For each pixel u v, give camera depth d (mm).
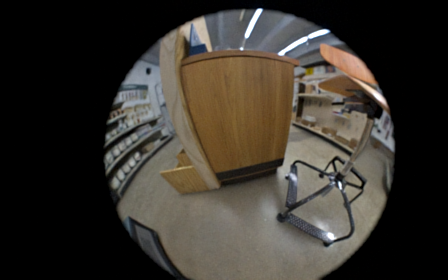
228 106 356
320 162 824
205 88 282
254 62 261
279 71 302
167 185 660
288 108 431
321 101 1319
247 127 441
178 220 394
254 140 498
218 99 326
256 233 372
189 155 432
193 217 438
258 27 813
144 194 494
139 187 550
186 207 496
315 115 1634
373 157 648
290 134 1576
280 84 343
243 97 349
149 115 1360
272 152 591
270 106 403
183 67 194
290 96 390
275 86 346
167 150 1417
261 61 262
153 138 1594
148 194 512
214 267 183
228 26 697
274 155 614
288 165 847
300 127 1885
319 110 1475
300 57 2251
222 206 530
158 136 1810
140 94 813
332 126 1274
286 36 1069
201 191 635
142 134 999
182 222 390
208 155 473
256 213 481
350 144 799
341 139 944
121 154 449
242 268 196
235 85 309
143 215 303
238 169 592
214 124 386
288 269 160
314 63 915
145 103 1080
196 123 356
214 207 521
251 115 409
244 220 445
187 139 380
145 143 1287
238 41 1506
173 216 410
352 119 808
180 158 460
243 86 320
